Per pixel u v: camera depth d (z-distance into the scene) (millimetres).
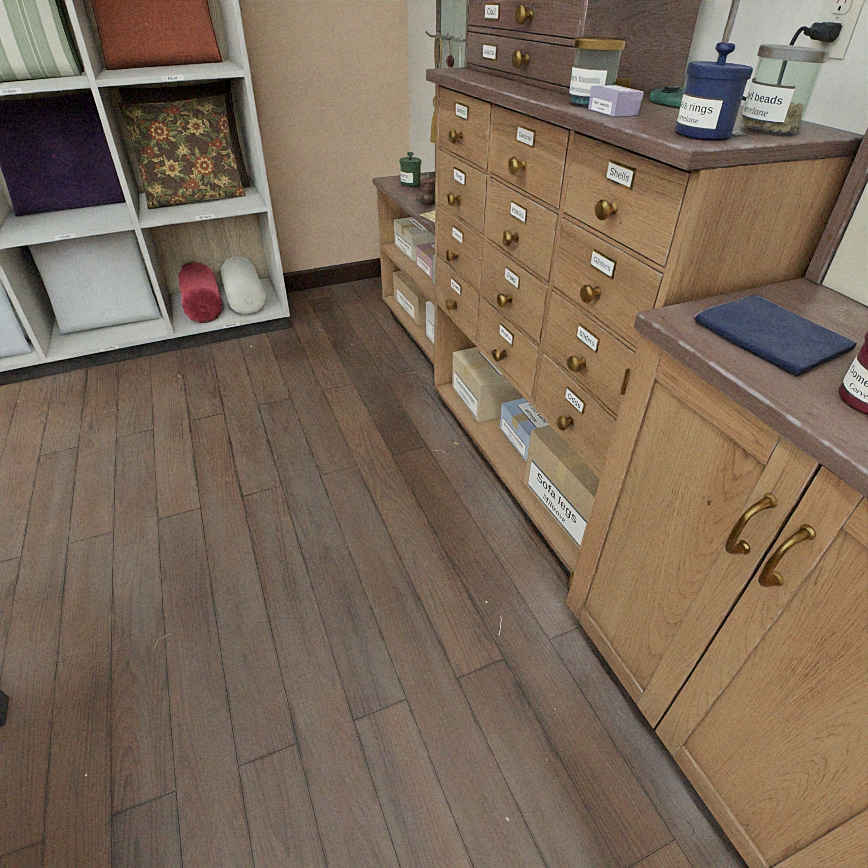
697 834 1033
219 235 2526
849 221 873
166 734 1169
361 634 1362
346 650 1329
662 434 889
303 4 2149
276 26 2158
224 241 2551
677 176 797
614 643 1186
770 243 903
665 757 1143
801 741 764
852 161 865
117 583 1465
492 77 1272
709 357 750
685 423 835
